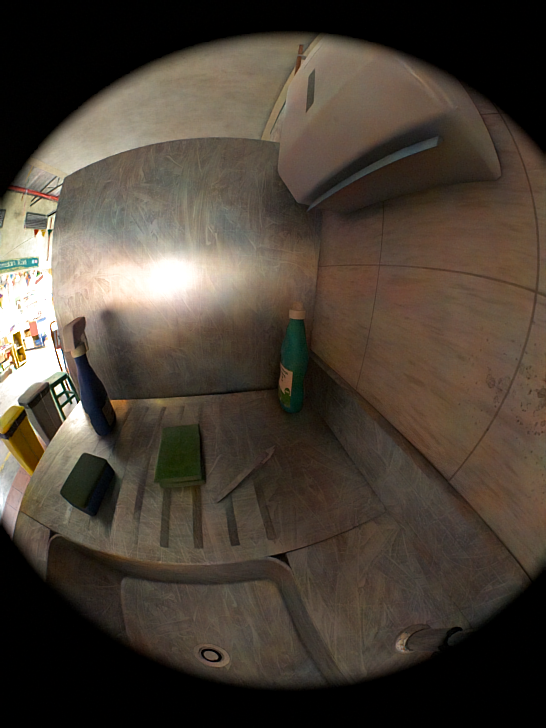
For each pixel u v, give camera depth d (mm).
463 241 110
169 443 253
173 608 102
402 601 71
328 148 119
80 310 256
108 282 265
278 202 312
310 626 70
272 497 224
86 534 84
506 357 92
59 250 173
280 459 288
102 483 158
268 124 777
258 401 431
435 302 159
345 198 211
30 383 1250
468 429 126
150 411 349
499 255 80
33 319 2277
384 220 199
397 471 191
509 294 81
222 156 231
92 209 176
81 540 71
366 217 229
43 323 2554
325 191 198
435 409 166
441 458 151
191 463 231
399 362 217
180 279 322
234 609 139
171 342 366
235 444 308
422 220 146
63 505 94
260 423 364
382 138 73
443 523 112
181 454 240
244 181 273
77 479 131
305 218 342
